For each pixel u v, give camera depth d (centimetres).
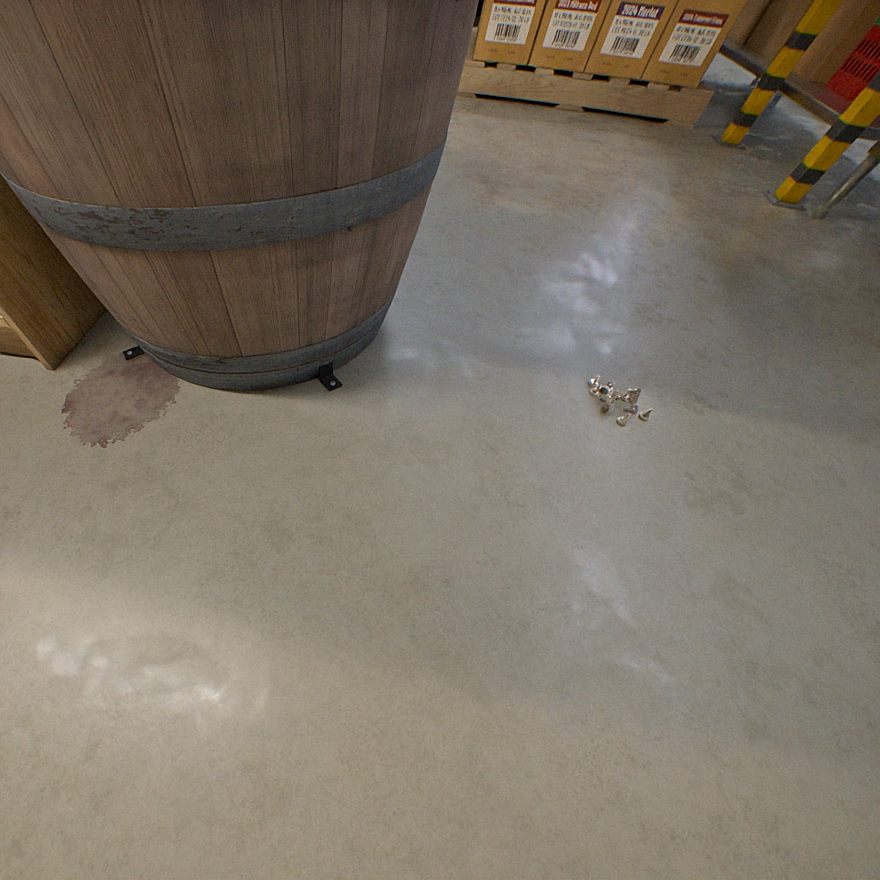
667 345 76.2
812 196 121.2
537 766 40.4
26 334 62.5
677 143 142.5
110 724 41.9
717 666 45.4
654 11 130.0
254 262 42.0
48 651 45.5
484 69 154.5
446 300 81.4
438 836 37.3
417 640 47.1
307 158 33.9
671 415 66.3
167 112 28.6
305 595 49.7
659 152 135.9
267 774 39.9
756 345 77.4
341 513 55.5
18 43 25.3
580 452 61.6
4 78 27.6
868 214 115.8
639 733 41.8
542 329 77.3
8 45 25.5
